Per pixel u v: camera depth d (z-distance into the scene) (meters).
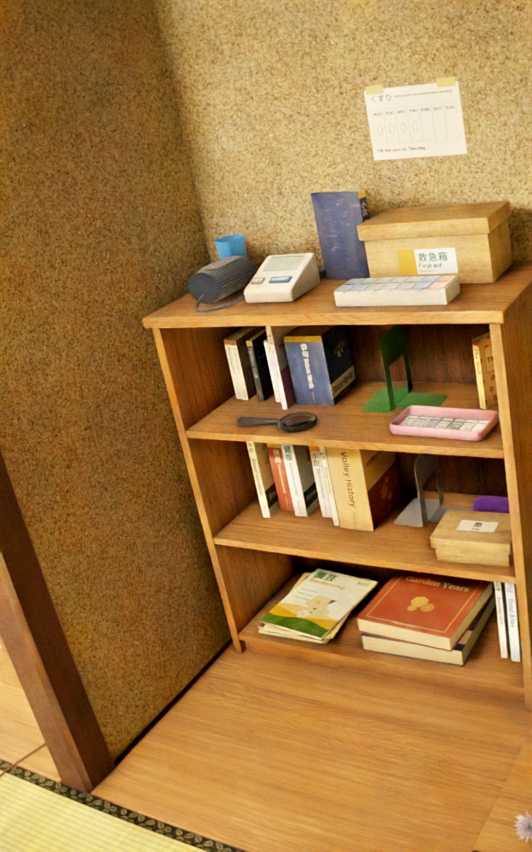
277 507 2.251
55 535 1.862
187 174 2.164
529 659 1.849
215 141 2.114
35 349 1.793
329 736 1.969
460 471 2.118
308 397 2.071
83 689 1.913
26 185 1.745
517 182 1.788
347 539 2.057
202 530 2.282
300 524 2.164
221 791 1.874
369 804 1.758
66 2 1.791
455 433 1.754
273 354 2.034
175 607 2.204
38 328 1.797
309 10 1.850
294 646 2.205
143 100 2.015
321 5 1.831
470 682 1.963
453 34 1.719
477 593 2.103
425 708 1.989
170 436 2.161
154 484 2.120
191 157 2.168
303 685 2.152
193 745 2.027
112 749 2.028
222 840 1.743
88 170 1.886
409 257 1.781
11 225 1.721
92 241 1.910
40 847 1.807
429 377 2.055
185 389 2.077
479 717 1.923
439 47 1.746
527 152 1.750
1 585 1.741
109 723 2.017
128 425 2.036
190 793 1.884
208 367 2.145
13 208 1.722
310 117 1.962
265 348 2.089
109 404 1.981
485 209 1.729
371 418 1.939
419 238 1.753
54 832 1.843
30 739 2.151
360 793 1.792
